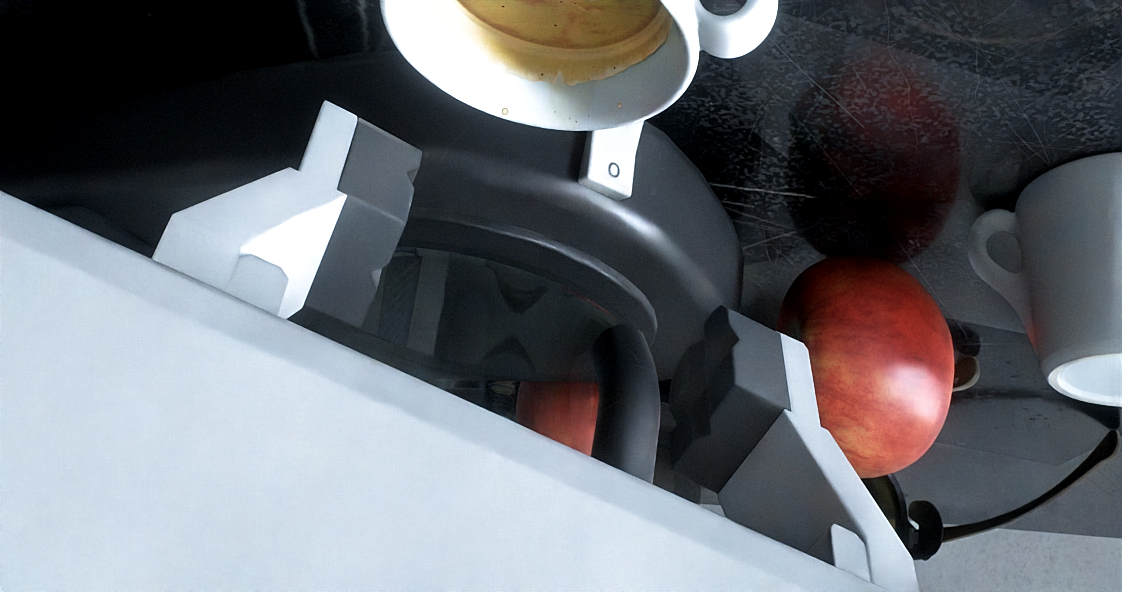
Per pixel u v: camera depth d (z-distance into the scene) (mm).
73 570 83
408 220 332
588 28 241
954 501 699
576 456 117
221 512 92
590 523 111
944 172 347
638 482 119
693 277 348
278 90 333
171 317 101
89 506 86
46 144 377
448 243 342
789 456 154
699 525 119
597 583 106
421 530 100
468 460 108
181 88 354
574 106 249
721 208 369
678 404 171
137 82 384
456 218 328
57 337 94
